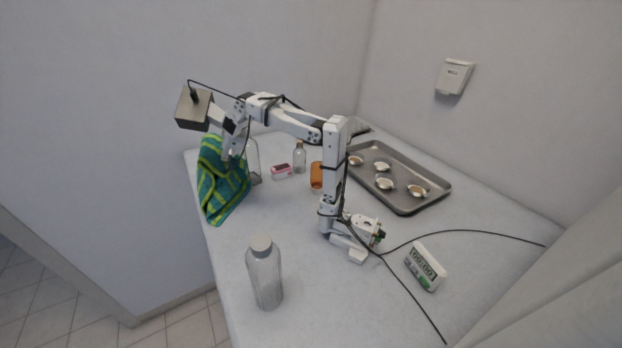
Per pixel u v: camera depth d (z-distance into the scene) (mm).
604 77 413
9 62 449
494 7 516
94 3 462
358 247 427
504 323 209
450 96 655
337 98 928
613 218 216
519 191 577
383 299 373
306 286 385
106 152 620
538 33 469
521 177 565
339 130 308
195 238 963
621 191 330
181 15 540
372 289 386
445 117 685
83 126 564
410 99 770
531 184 551
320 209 406
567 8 427
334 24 745
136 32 518
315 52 766
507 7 497
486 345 189
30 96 490
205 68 628
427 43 668
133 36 519
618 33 388
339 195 412
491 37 536
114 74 539
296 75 778
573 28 428
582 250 202
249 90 725
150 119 629
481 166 637
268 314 348
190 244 968
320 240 463
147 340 1039
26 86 479
